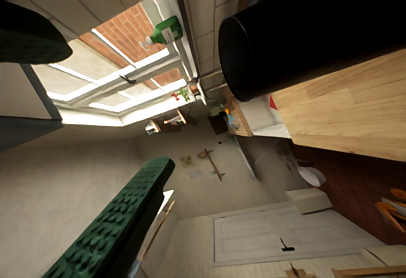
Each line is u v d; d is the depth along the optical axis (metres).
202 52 0.507
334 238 1.459
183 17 0.319
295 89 0.308
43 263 0.905
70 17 0.264
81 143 1.528
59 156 1.295
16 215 0.898
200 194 2.490
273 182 2.240
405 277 0.935
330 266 1.227
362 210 1.346
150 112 1.246
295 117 0.358
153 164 0.076
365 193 1.211
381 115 0.182
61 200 1.150
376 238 1.335
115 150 2.007
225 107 1.290
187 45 0.455
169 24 0.378
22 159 1.051
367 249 1.120
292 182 2.187
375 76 0.168
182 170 2.473
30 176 1.047
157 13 0.433
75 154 1.442
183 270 1.610
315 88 0.257
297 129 0.376
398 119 0.168
